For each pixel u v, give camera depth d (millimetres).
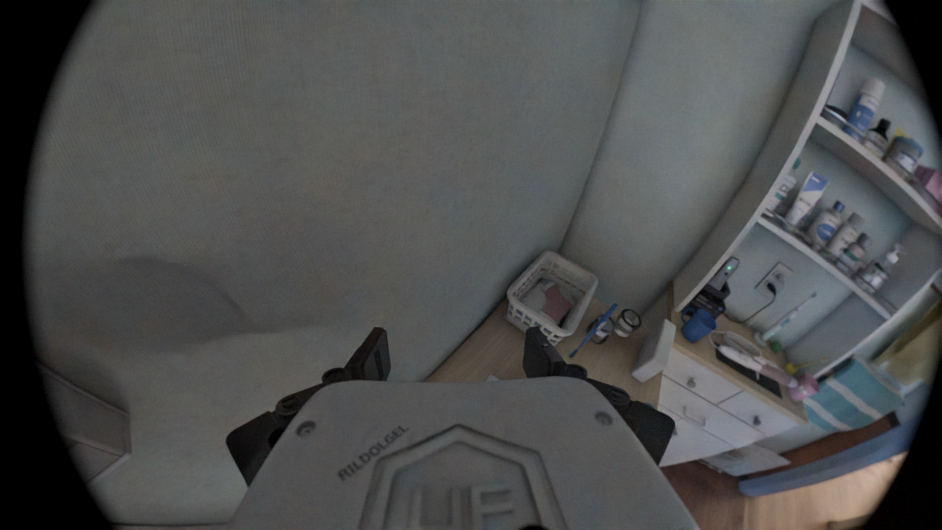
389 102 117
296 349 135
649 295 840
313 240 119
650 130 601
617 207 786
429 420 50
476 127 192
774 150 341
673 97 512
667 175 627
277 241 99
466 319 419
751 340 538
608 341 504
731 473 713
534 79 223
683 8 365
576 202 829
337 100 93
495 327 504
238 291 88
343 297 157
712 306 544
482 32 137
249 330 99
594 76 372
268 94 66
